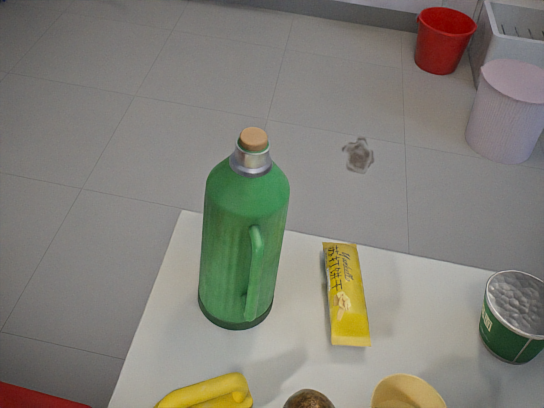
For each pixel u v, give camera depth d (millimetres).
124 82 2928
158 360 1032
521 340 1024
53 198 2303
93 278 2036
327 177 2520
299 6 3589
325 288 1176
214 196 957
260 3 3623
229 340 1072
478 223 2384
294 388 1012
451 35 3040
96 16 3400
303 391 719
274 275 1061
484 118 2637
